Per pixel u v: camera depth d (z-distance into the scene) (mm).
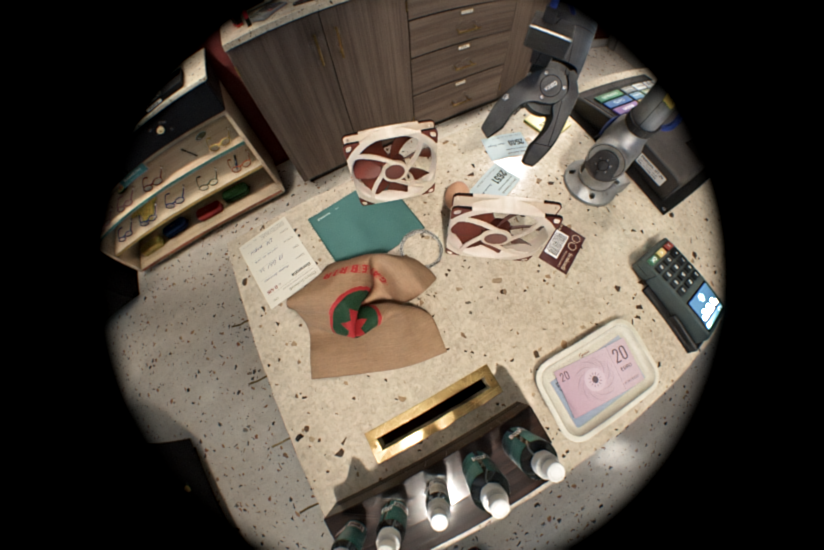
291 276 469
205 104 948
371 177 451
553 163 520
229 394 1276
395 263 406
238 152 1409
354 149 383
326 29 932
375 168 445
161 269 1537
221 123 1264
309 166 1479
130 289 1402
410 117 1530
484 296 439
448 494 275
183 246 1561
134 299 1481
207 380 1303
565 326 416
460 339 419
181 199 1330
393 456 370
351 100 1263
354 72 1146
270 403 1256
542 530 1010
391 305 403
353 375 410
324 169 1552
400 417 386
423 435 377
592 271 443
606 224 470
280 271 473
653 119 314
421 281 414
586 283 437
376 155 405
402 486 310
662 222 466
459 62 1347
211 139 1230
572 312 423
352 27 970
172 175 1172
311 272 469
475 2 1074
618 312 418
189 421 1235
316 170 1528
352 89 1215
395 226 486
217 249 1555
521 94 320
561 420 359
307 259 478
